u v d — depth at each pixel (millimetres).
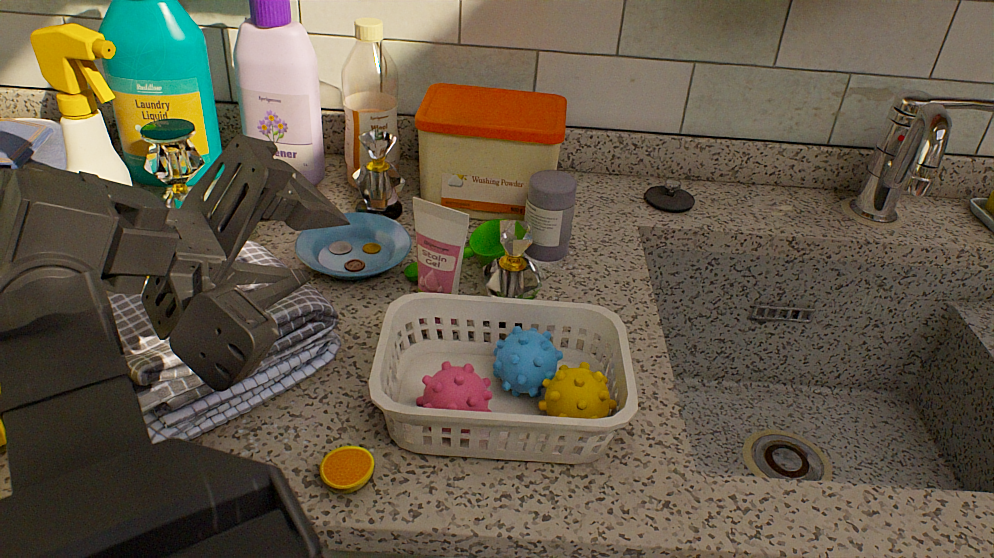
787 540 558
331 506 556
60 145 939
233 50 962
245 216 466
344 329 724
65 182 357
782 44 939
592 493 582
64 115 736
